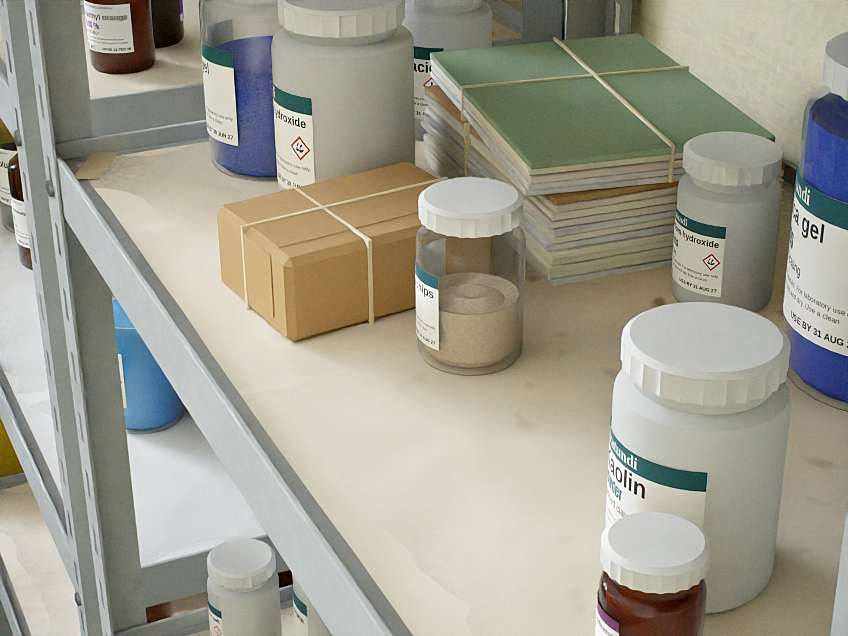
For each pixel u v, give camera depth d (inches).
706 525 24.82
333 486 29.09
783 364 24.42
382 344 33.96
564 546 27.39
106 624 49.75
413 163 39.41
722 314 25.51
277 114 38.49
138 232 39.07
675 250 35.12
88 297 45.82
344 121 37.51
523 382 32.44
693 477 24.44
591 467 29.61
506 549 27.33
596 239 36.23
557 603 25.98
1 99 49.16
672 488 24.64
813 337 31.15
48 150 42.72
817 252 30.47
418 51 43.32
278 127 38.62
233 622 49.04
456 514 28.28
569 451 30.11
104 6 48.91
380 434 30.71
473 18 43.15
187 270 37.24
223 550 49.49
